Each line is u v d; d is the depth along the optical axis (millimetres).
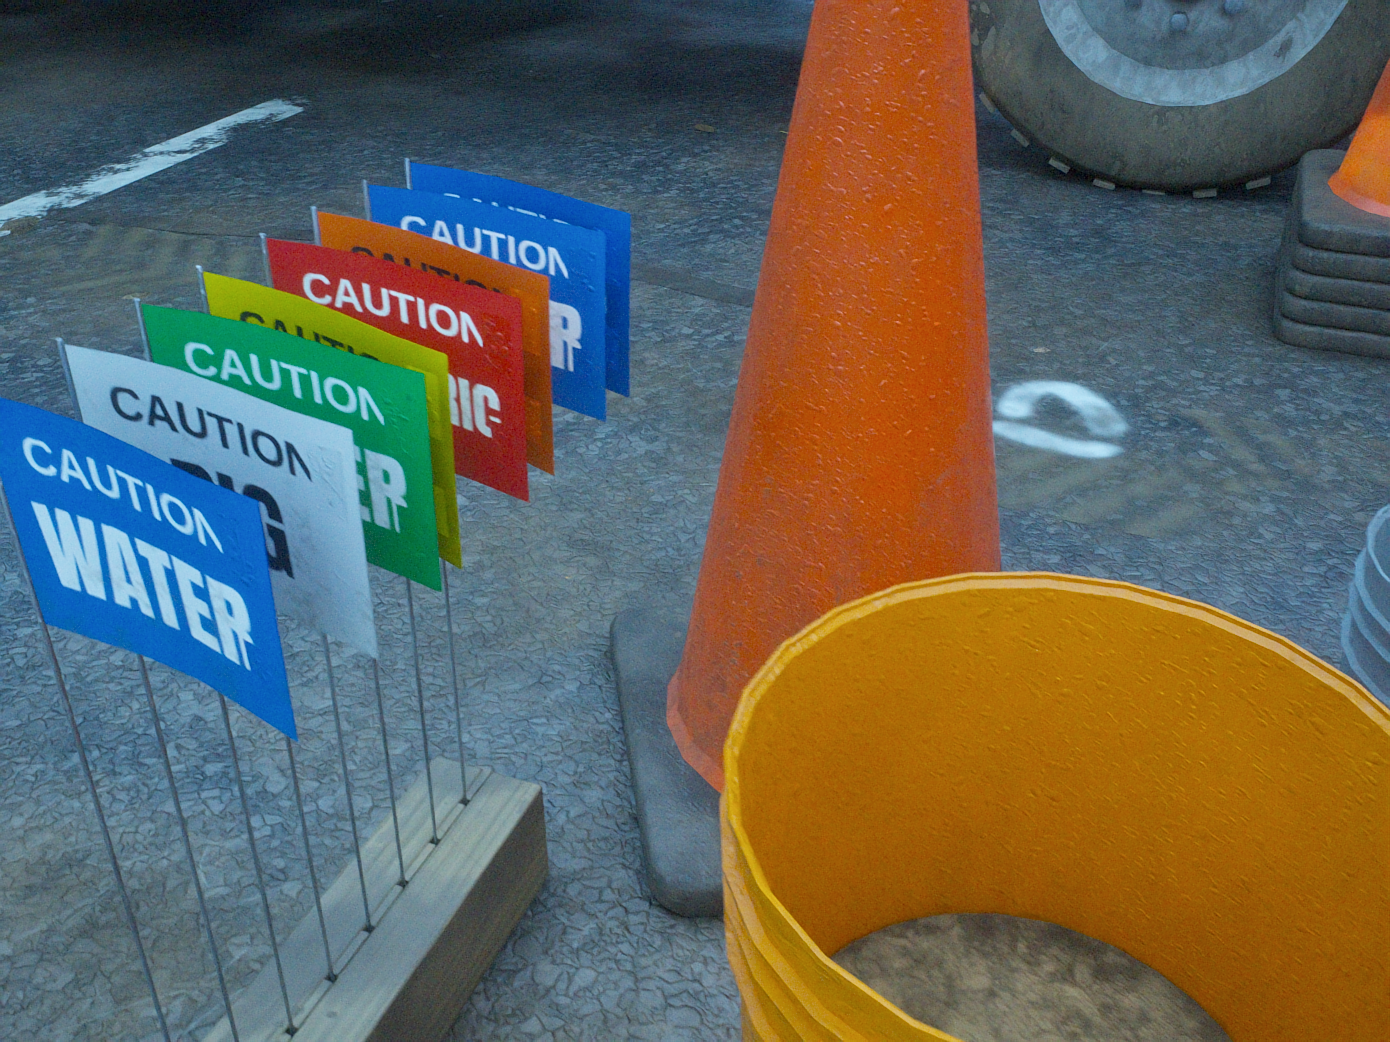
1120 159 2284
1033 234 2145
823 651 638
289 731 472
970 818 743
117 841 1015
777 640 944
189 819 1035
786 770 648
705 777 1023
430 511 530
